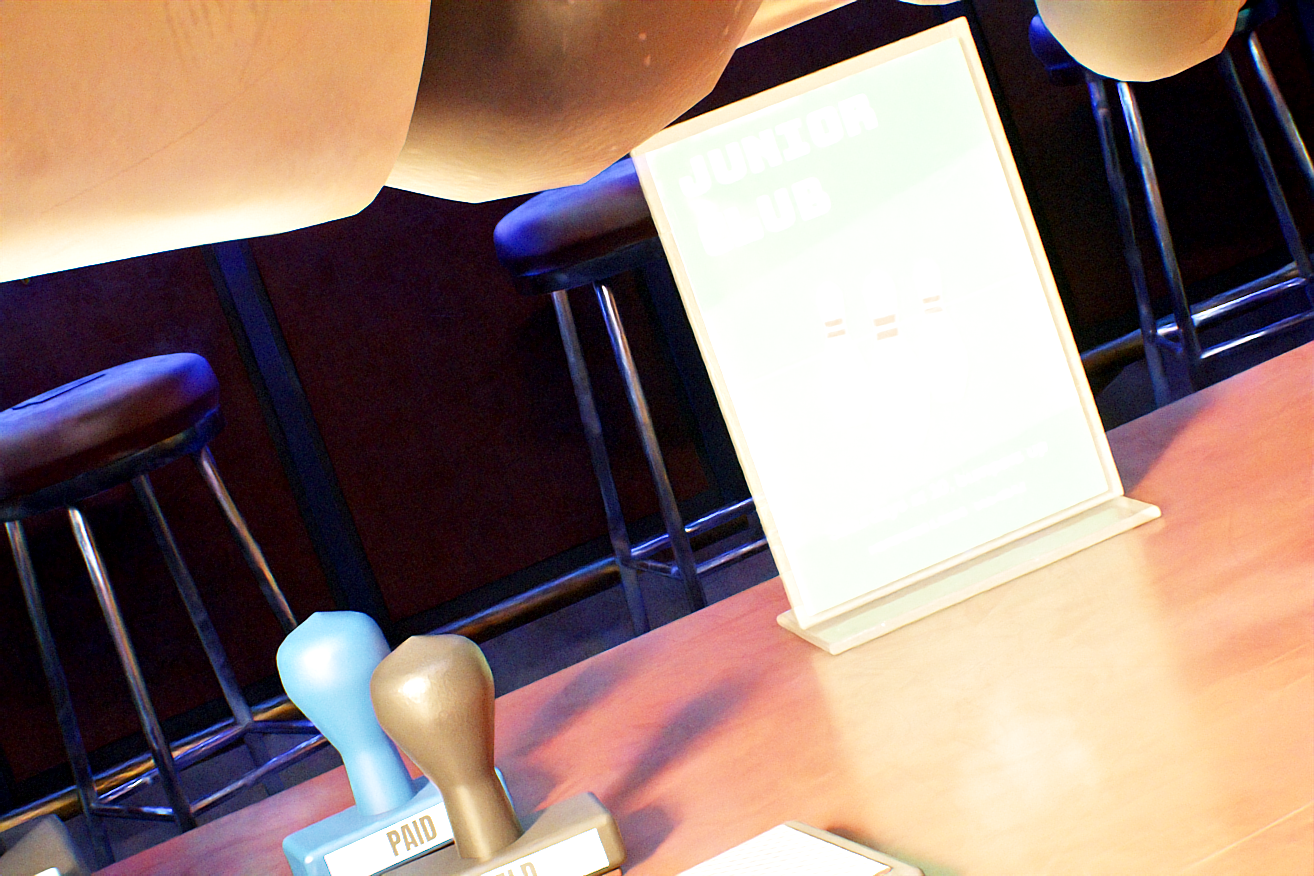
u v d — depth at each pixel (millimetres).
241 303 4485
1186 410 1039
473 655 752
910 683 839
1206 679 749
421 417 4587
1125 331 4948
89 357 4427
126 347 4443
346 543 4559
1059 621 845
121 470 3662
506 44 99
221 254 4471
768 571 4777
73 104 91
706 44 104
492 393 4618
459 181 105
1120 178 4389
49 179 93
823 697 856
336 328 4538
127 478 3666
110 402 3658
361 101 97
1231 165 4977
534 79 100
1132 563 876
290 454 4535
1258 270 5016
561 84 101
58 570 4434
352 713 823
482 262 4600
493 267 4605
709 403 4720
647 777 840
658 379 4698
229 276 4477
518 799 865
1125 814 677
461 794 757
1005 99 4846
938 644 867
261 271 4497
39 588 3866
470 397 4608
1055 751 737
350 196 102
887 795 751
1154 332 4450
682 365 4702
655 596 4723
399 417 4577
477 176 105
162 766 3705
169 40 91
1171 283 4187
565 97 101
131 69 91
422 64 98
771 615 968
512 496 4639
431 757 751
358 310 4546
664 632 996
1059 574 893
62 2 89
